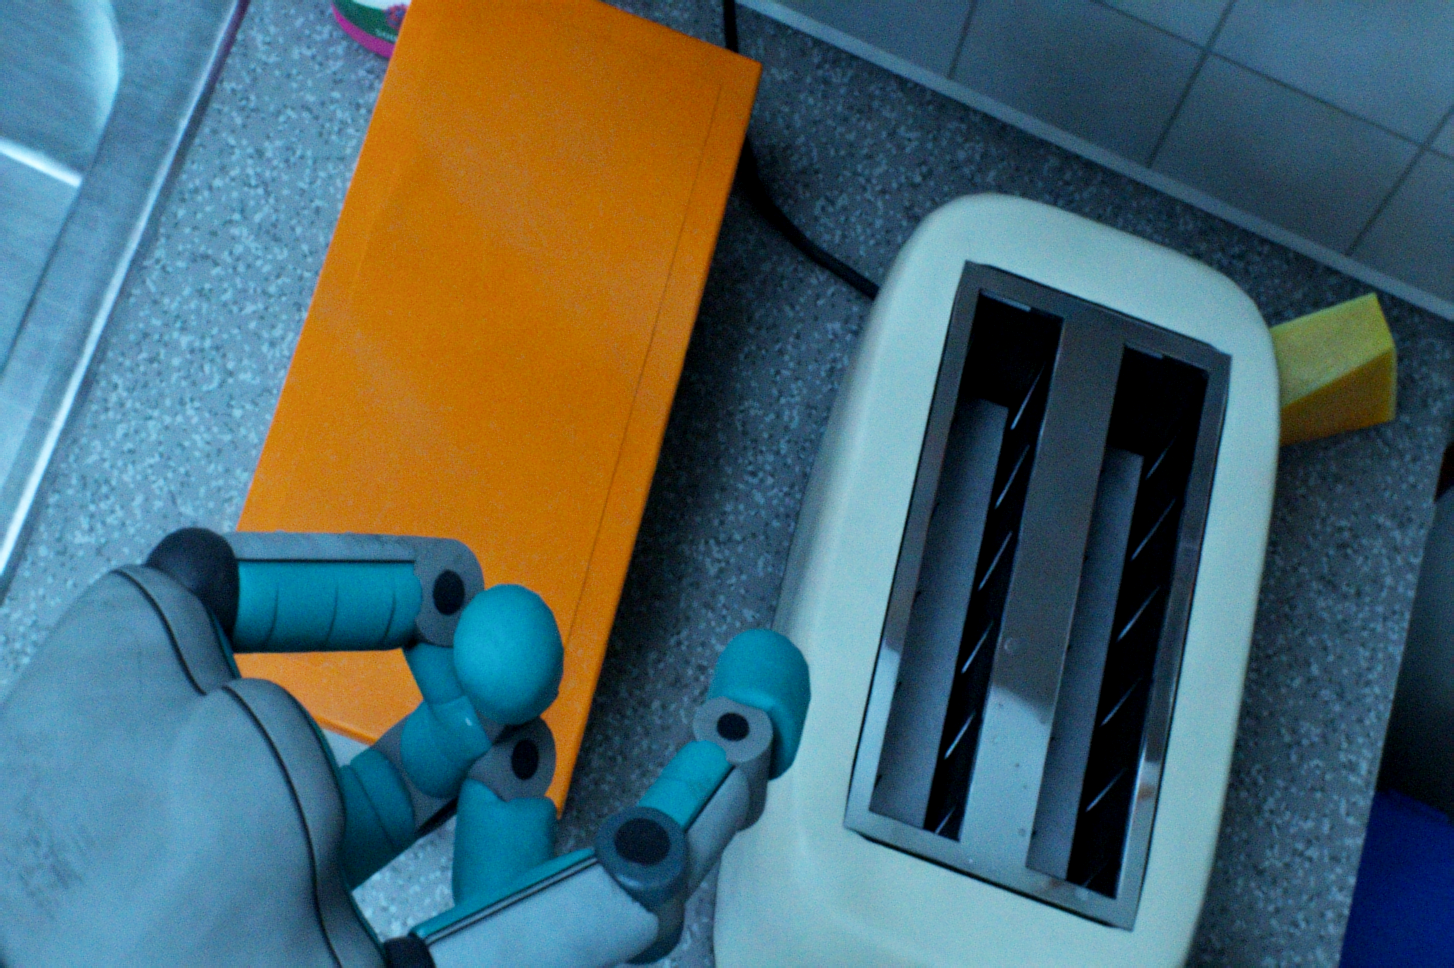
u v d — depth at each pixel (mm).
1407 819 1364
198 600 484
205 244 997
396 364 851
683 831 510
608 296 868
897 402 802
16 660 937
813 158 1039
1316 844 970
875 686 770
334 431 841
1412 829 1362
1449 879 1356
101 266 986
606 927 495
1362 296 947
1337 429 1019
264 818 449
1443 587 1303
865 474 793
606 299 867
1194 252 1045
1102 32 976
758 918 795
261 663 815
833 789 760
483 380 853
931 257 820
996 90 1043
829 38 1055
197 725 456
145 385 976
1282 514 1012
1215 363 817
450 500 838
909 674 847
